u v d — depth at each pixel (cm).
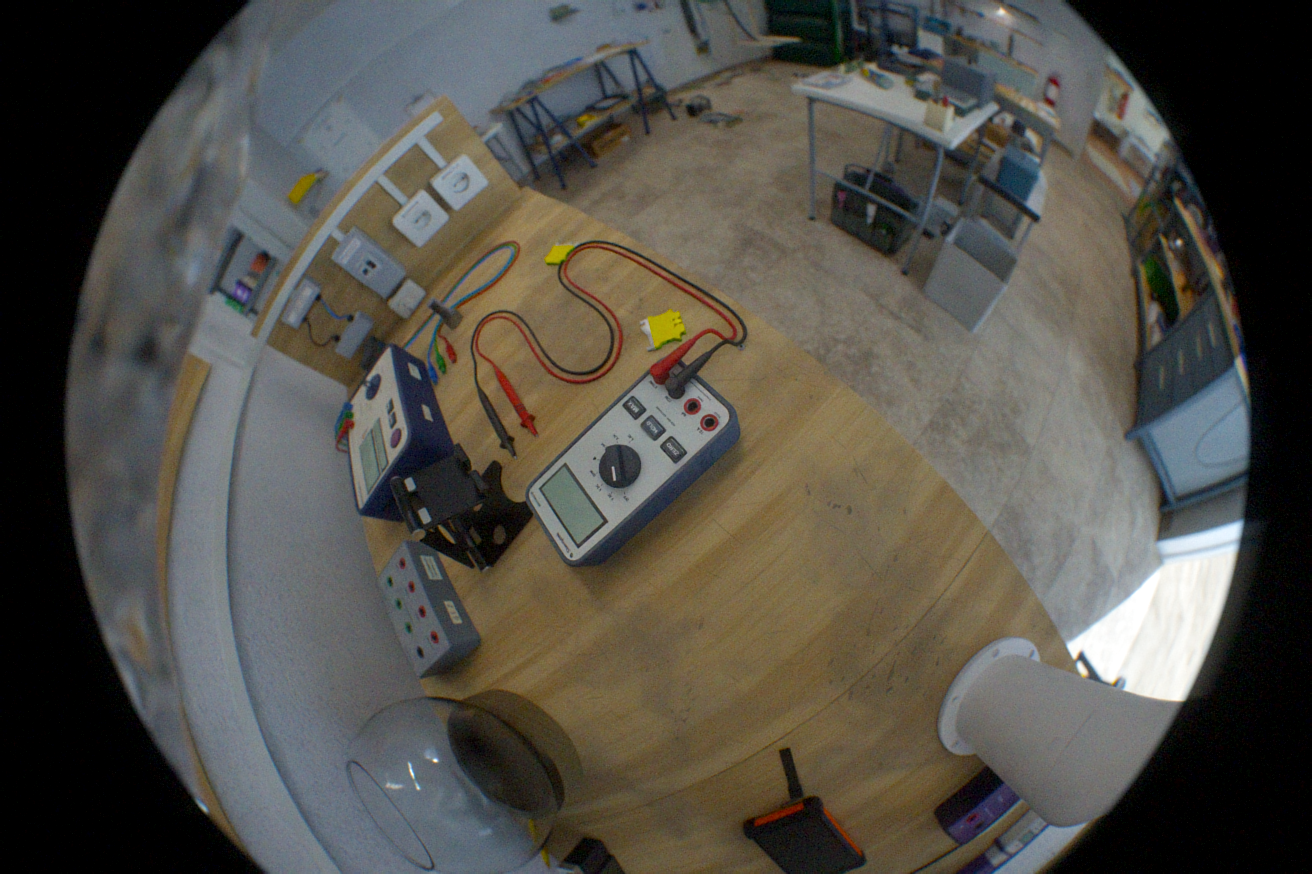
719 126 180.9
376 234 44.2
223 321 29.6
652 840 18.2
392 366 40.7
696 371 27.5
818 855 11.9
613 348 37.6
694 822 18.5
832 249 130.1
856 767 16.9
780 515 27.2
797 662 22.7
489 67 135.5
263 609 19.5
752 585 26.0
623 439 28.7
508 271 49.8
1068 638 46.7
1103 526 52.4
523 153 213.7
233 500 22.9
